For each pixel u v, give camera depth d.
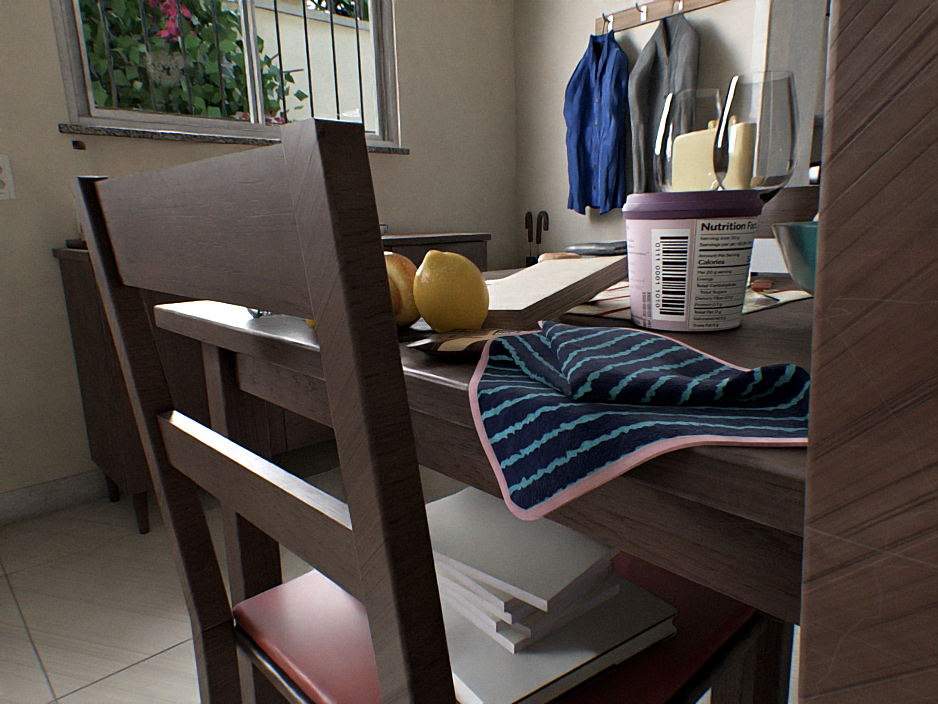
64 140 1.878
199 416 1.837
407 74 2.640
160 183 0.424
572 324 0.591
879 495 0.139
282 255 0.329
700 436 0.280
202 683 0.683
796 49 2.477
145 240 0.478
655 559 0.373
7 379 1.867
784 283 0.874
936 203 0.118
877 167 0.123
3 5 1.748
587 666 0.569
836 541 0.149
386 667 0.352
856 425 0.139
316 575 0.755
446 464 0.507
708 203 0.499
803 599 0.160
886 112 0.120
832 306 0.136
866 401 0.136
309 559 0.416
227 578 1.587
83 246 1.732
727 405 0.324
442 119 2.794
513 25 2.997
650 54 2.412
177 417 0.578
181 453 0.566
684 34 2.328
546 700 0.545
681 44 2.325
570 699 0.553
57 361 1.944
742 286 0.536
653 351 0.390
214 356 0.795
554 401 0.338
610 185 2.609
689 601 0.687
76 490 2.021
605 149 2.571
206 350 0.812
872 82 0.120
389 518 0.312
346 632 0.649
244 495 0.475
